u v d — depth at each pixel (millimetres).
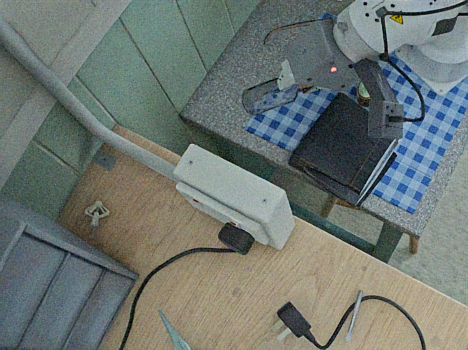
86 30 582
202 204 600
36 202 662
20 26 482
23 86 536
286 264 710
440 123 925
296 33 967
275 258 712
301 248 714
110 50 652
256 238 631
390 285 703
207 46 897
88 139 711
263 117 928
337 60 609
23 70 523
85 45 595
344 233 1449
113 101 722
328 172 893
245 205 571
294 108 932
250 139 920
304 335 673
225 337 689
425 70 913
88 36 591
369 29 569
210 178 578
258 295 701
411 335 689
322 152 898
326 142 902
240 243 608
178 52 819
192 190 589
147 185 735
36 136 598
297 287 703
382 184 900
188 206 728
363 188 889
